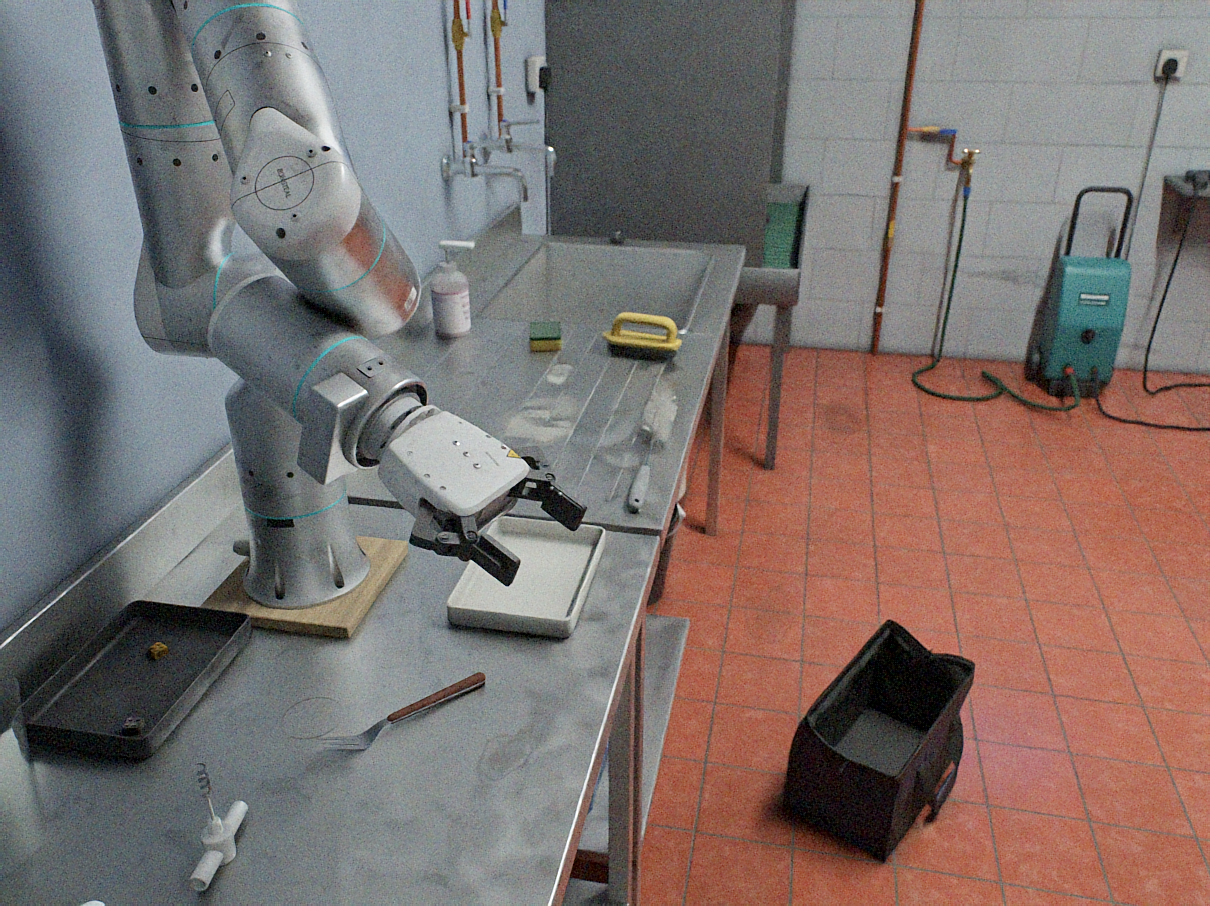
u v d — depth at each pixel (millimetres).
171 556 1370
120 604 1275
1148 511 3270
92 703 1136
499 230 2669
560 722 1109
